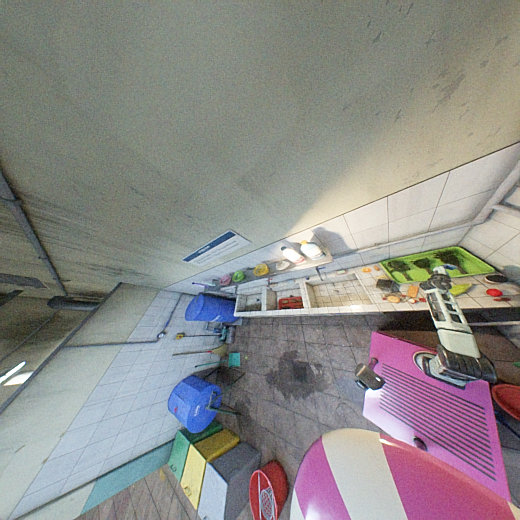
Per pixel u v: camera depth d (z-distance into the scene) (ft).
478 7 0.850
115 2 0.859
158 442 5.447
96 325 5.637
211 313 7.609
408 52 0.993
